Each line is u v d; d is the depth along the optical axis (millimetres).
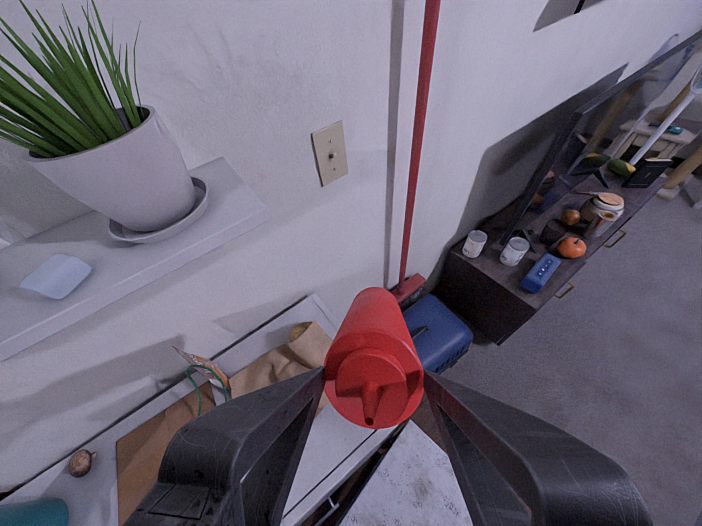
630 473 1000
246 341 650
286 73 364
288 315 682
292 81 375
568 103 1035
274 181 458
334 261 728
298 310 688
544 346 1331
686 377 1172
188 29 281
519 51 646
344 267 780
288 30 335
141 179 224
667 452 1024
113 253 266
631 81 746
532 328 1396
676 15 1153
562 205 1286
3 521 395
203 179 313
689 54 965
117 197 223
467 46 534
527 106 846
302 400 101
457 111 645
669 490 959
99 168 202
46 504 459
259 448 69
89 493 490
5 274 266
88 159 195
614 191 1302
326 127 449
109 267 253
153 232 274
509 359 1312
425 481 498
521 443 60
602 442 1067
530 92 802
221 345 655
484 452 70
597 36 838
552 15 636
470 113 682
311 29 350
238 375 584
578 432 1097
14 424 446
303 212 544
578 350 1299
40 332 224
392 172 639
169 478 59
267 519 76
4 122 166
